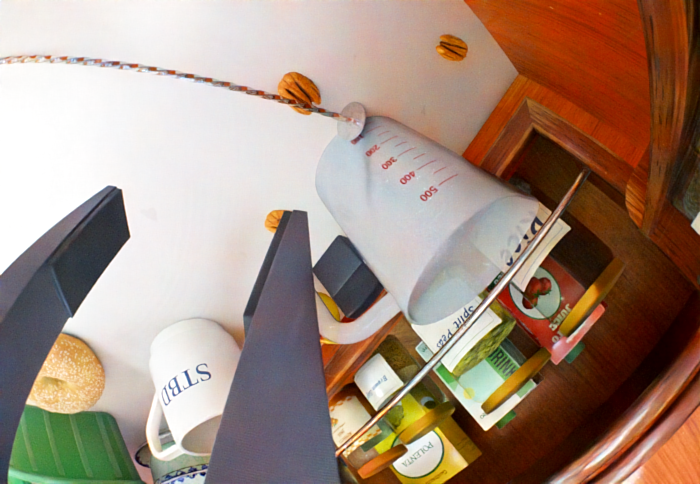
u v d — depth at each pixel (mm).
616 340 435
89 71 121
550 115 255
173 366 227
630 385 354
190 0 129
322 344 399
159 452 225
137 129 157
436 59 234
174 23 133
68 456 190
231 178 211
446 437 495
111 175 163
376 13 187
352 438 370
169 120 165
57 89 114
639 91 144
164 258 217
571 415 457
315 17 171
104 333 219
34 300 52
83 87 124
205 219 218
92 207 72
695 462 140
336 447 702
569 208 510
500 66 272
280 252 70
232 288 269
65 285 61
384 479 649
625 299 435
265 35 164
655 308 400
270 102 193
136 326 235
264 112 195
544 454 469
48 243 59
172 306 245
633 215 165
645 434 177
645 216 131
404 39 210
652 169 80
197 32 143
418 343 527
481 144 308
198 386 217
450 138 297
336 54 194
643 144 201
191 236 219
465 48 231
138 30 124
